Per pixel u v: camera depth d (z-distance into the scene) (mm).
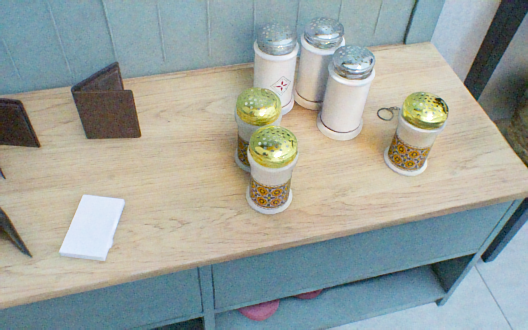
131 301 757
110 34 839
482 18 1060
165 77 928
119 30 841
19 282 654
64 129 831
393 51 1009
